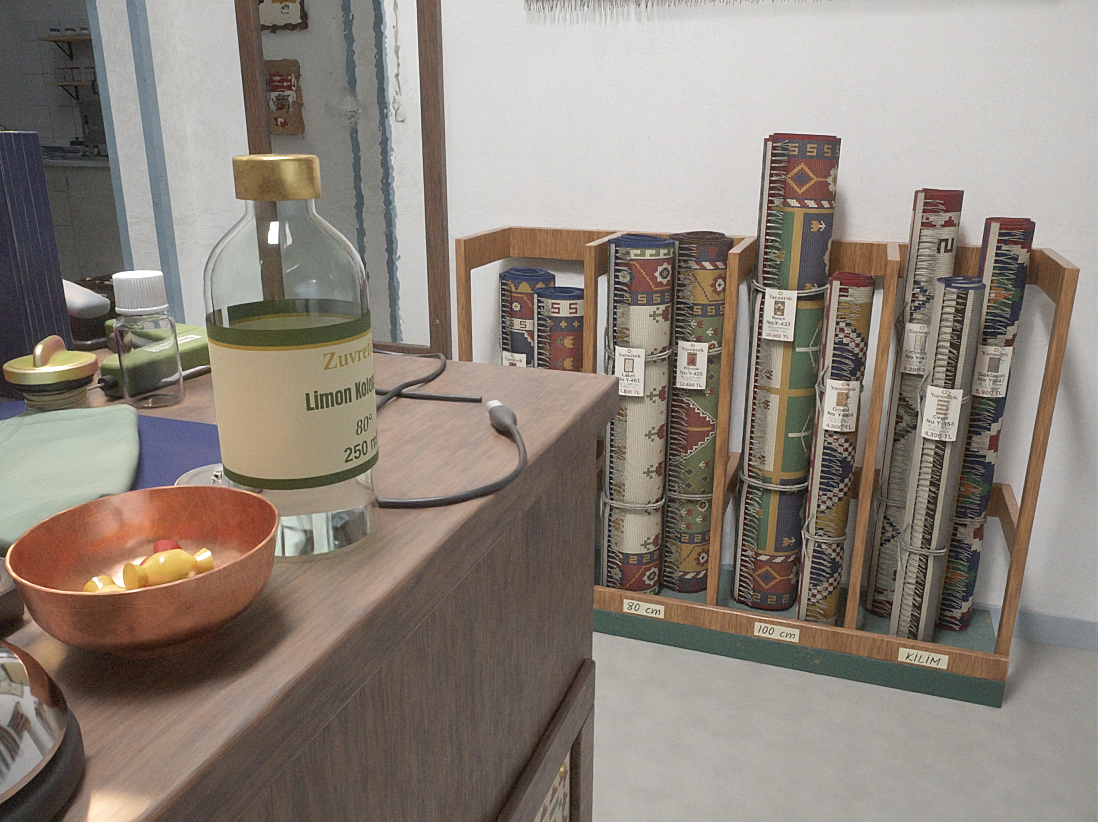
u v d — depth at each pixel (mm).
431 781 460
